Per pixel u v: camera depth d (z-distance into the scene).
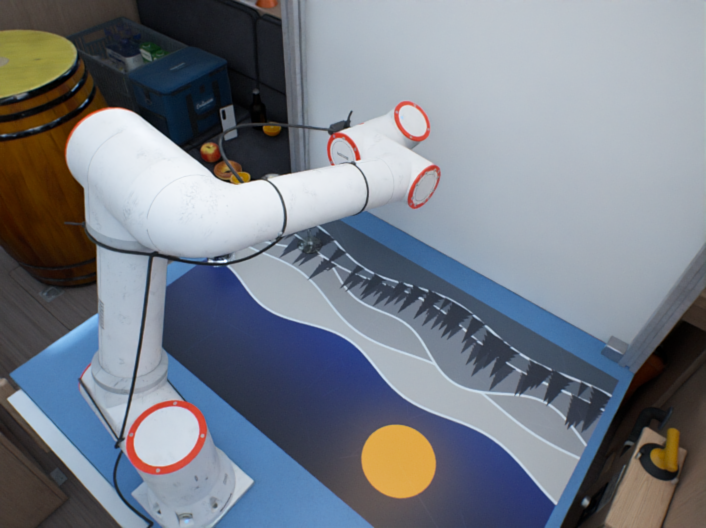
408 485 0.973
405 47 1.100
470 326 1.228
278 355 1.152
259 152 2.245
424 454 1.015
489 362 1.163
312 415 1.059
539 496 0.970
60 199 1.909
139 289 0.719
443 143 1.181
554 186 1.065
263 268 1.323
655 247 1.003
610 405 1.105
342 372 1.130
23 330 2.131
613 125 0.922
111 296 0.721
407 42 1.090
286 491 0.958
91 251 2.146
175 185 0.569
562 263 1.162
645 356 1.114
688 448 1.121
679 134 0.863
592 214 1.047
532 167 1.072
